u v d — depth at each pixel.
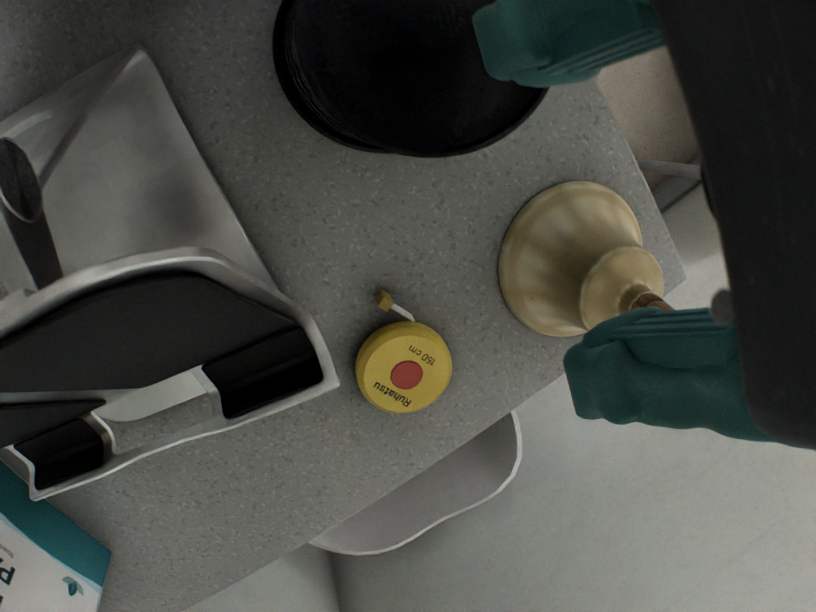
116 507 0.297
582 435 0.858
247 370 0.224
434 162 0.265
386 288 0.282
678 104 1.202
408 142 0.177
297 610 0.737
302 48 0.157
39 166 0.122
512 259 0.280
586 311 0.245
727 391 0.078
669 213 1.173
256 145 0.247
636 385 0.099
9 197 0.090
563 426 0.898
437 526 0.882
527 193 0.279
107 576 0.314
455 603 0.738
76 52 0.214
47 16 0.204
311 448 0.306
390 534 0.846
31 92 0.215
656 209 0.295
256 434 0.297
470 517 0.859
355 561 0.917
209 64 0.230
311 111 0.233
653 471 0.722
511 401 0.319
